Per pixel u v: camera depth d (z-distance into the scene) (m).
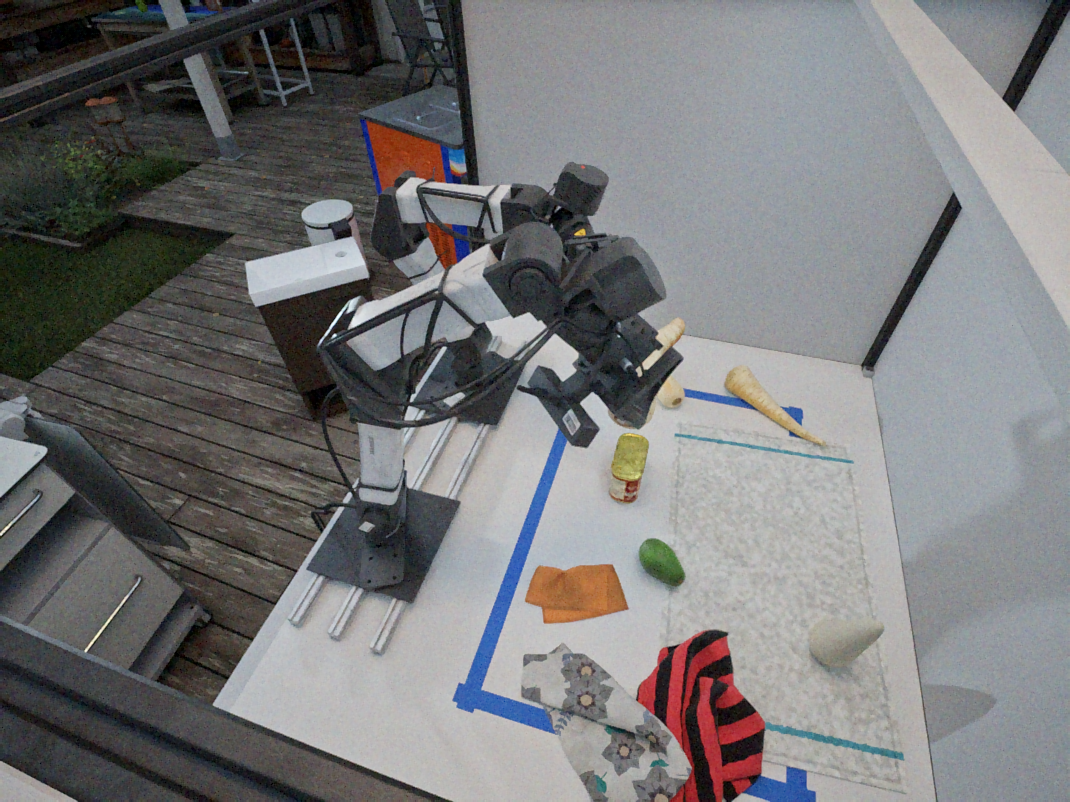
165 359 2.669
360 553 0.910
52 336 3.024
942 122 0.257
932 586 0.797
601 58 0.964
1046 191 0.200
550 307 0.521
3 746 0.094
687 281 1.227
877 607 0.853
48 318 3.168
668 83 0.961
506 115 1.086
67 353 2.916
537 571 0.897
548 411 0.644
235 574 1.868
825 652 0.758
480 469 1.059
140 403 2.458
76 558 1.255
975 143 0.232
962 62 0.318
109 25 4.673
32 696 0.104
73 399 2.486
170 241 3.694
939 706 0.716
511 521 0.977
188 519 2.025
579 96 1.020
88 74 0.419
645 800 0.668
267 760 0.092
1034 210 0.190
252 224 3.614
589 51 0.962
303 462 2.204
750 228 1.099
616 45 0.943
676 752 0.685
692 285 1.230
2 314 3.209
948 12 0.781
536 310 0.525
